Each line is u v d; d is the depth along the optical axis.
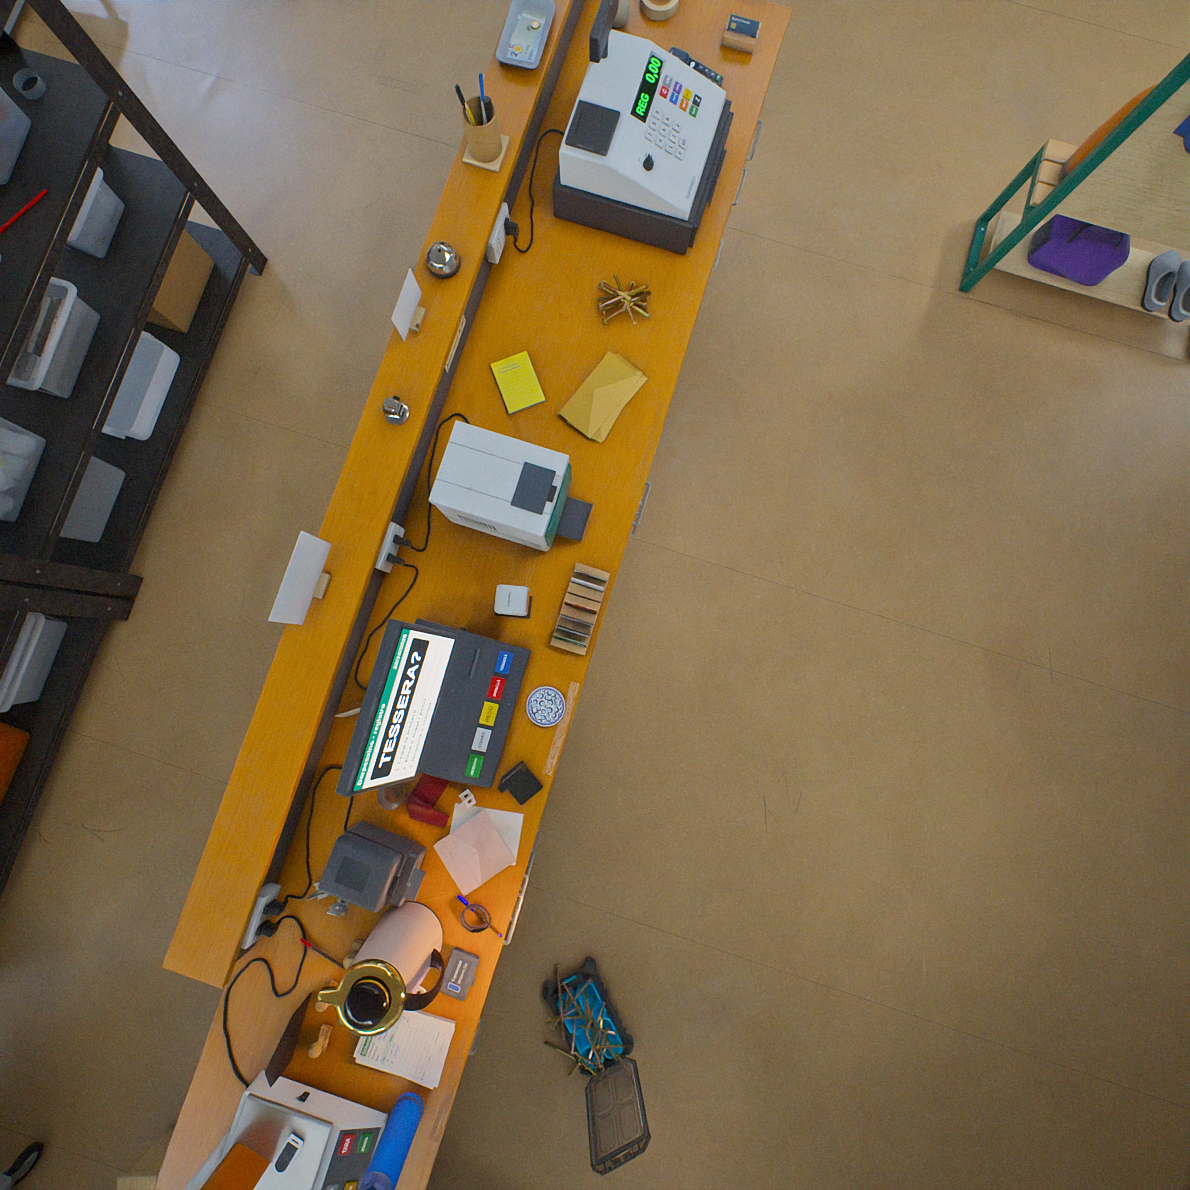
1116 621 2.385
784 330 2.512
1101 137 1.958
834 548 2.419
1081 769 2.328
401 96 2.626
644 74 1.395
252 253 2.459
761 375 2.493
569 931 2.276
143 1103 2.221
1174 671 2.364
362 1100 1.365
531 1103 2.216
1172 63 2.627
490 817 1.425
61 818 2.325
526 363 1.528
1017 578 2.404
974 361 2.495
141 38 2.660
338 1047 1.376
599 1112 2.212
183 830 2.319
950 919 2.275
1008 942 2.266
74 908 2.292
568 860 2.302
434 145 2.602
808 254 2.545
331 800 1.431
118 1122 2.215
